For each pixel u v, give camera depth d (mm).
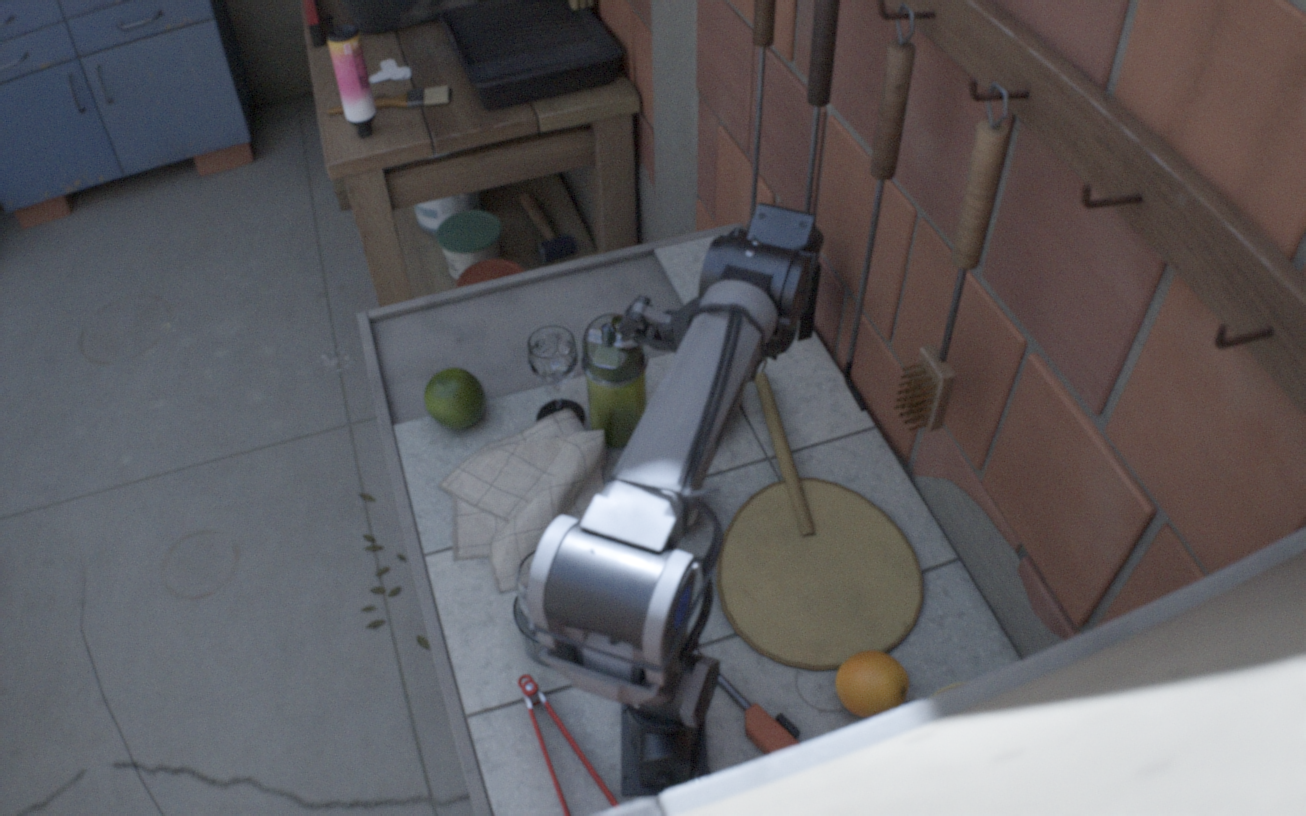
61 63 2631
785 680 958
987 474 961
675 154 1665
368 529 2180
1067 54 677
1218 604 398
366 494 2236
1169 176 578
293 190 3046
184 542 2157
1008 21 706
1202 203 556
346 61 1570
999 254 846
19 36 2507
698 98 1496
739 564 1037
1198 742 218
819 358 1247
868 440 1157
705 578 588
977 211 759
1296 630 284
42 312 2710
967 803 251
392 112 1756
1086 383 771
